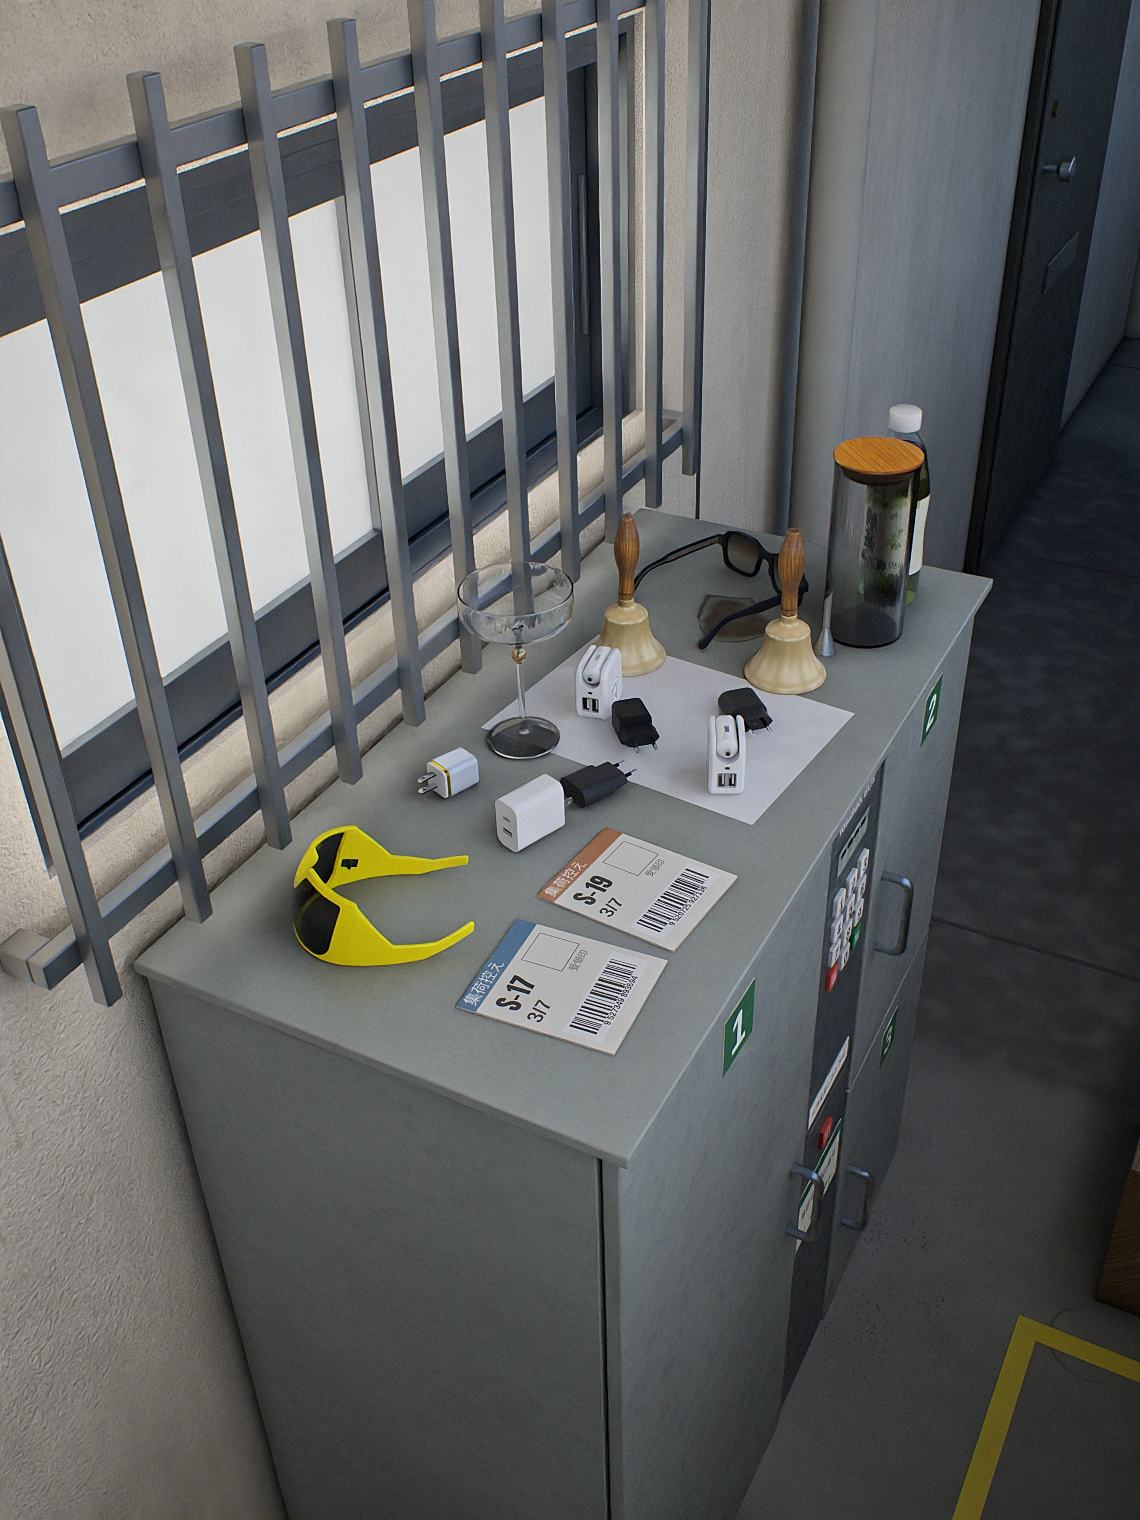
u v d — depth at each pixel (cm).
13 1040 110.2
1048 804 298.8
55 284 88.1
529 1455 131.5
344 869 124.2
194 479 117.4
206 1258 141.4
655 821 131.0
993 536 382.0
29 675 94.0
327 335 127.7
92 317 103.8
